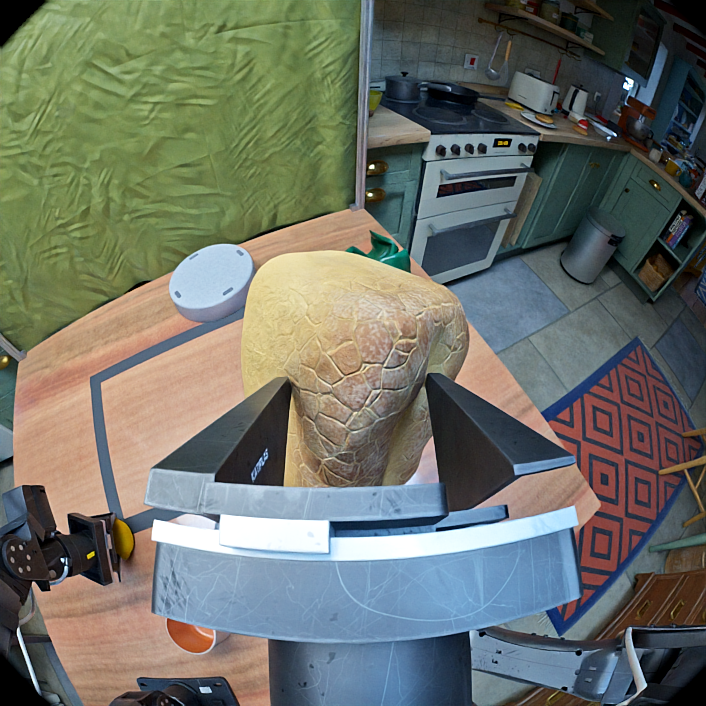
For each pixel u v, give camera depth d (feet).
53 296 1.852
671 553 2.826
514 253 6.160
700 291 6.441
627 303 5.754
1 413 2.566
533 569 0.172
